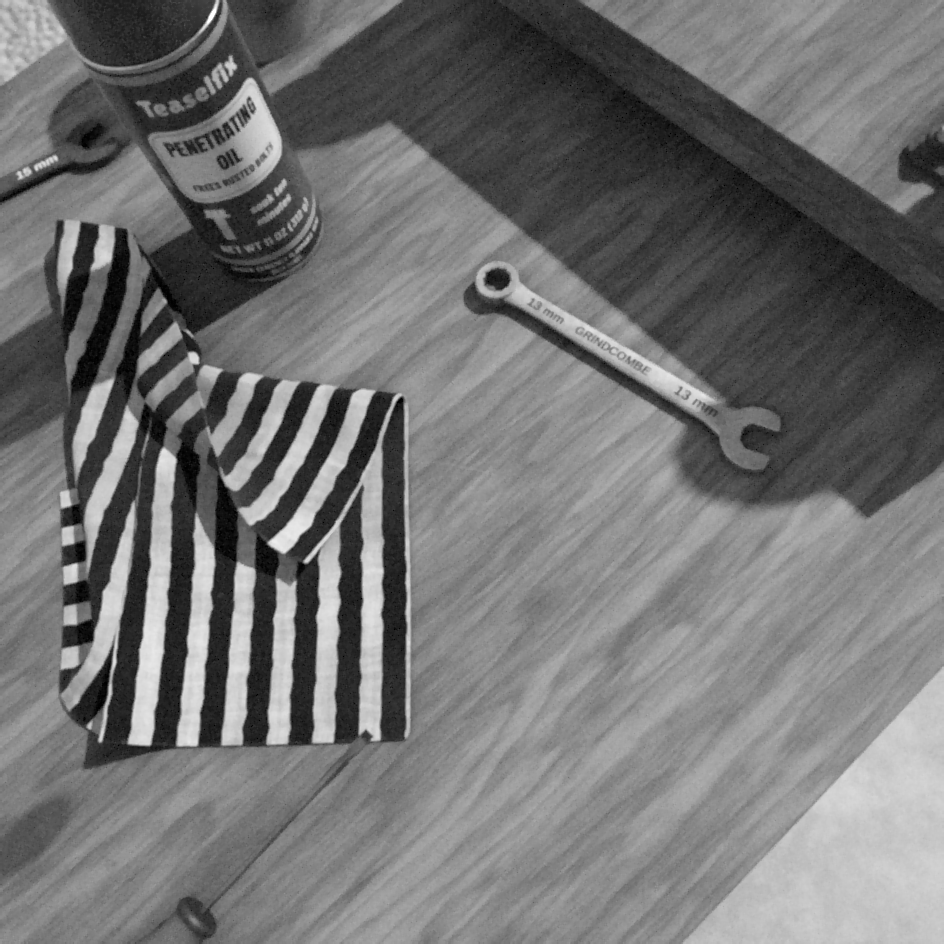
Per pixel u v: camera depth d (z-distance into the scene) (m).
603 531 0.411
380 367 0.461
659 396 0.433
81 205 0.534
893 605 0.380
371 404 0.442
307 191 0.473
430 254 0.484
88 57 0.358
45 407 0.481
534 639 0.396
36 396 0.485
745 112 0.400
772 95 0.401
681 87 0.423
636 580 0.400
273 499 0.437
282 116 0.539
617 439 0.427
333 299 0.482
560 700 0.384
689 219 0.470
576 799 0.368
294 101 0.542
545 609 0.400
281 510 0.433
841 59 0.403
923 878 0.977
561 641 0.394
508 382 0.447
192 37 0.357
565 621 0.397
